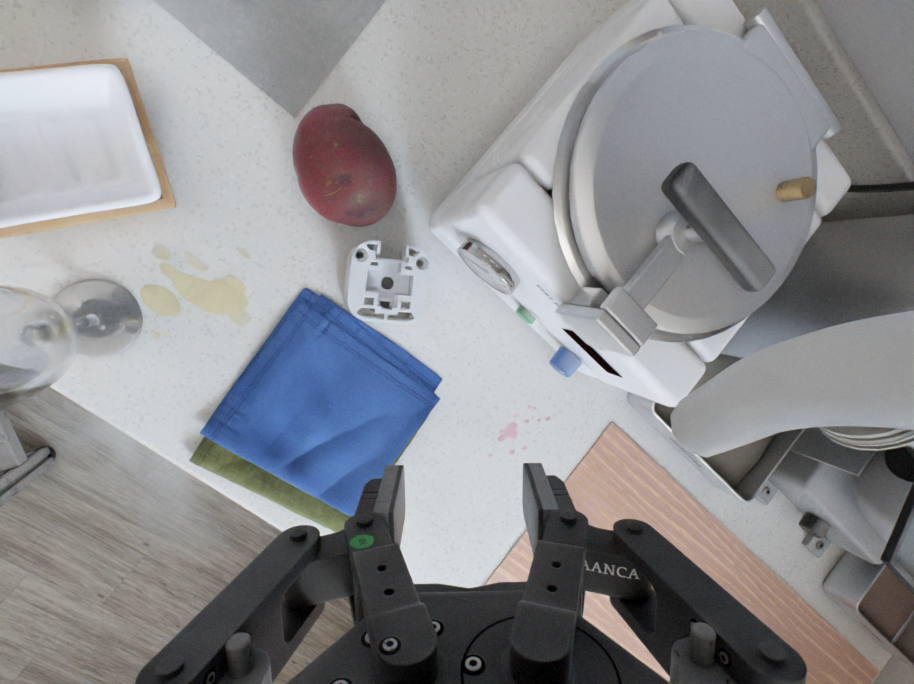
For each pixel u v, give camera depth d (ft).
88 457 3.947
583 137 1.024
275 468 1.414
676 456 1.873
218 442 1.378
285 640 0.456
